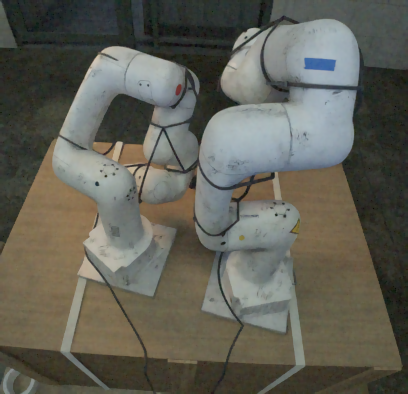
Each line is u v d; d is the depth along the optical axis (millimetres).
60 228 833
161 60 559
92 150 604
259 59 436
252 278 639
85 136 606
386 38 2461
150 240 715
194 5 2653
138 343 667
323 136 348
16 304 706
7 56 2574
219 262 629
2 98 2221
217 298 715
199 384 885
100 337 671
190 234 836
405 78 2567
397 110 2286
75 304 708
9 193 1706
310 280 766
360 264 796
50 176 942
